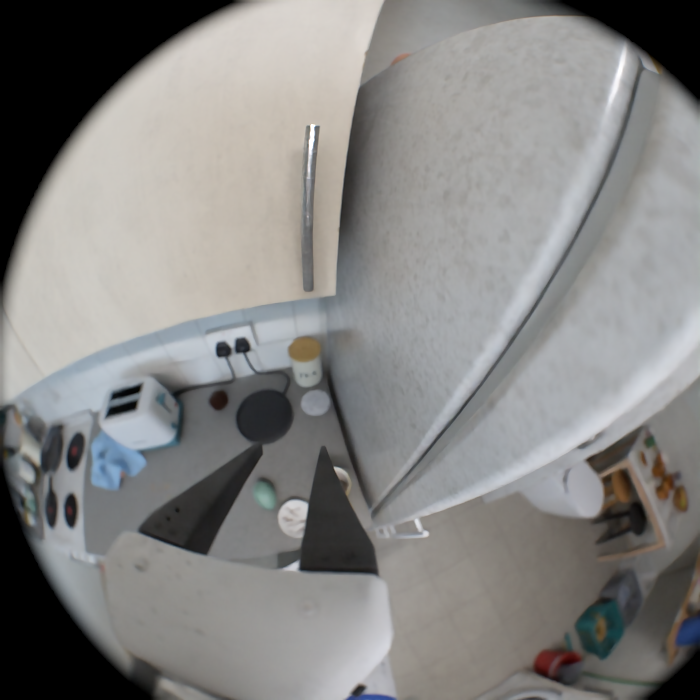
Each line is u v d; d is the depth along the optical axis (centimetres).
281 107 10.2
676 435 98.1
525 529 137.6
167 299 18.8
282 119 11.2
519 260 8.7
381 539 123.1
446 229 12.4
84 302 10.4
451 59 5.5
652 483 87.1
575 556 122.9
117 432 34.5
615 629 59.1
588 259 6.7
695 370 33.1
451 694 52.8
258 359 71.7
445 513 140.0
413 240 16.0
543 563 120.3
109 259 10.5
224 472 11.1
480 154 8.2
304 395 72.4
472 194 9.7
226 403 63.9
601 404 6.6
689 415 87.3
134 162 5.8
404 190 15.2
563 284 8.1
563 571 115.1
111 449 38.3
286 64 6.4
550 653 62.9
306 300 63.1
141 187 8.4
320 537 8.1
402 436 26.1
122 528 28.1
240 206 16.3
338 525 9.0
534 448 9.9
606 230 5.1
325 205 20.3
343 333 46.1
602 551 124.0
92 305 11.6
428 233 14.1
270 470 57.0
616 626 65.3
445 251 13.0
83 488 25.1
